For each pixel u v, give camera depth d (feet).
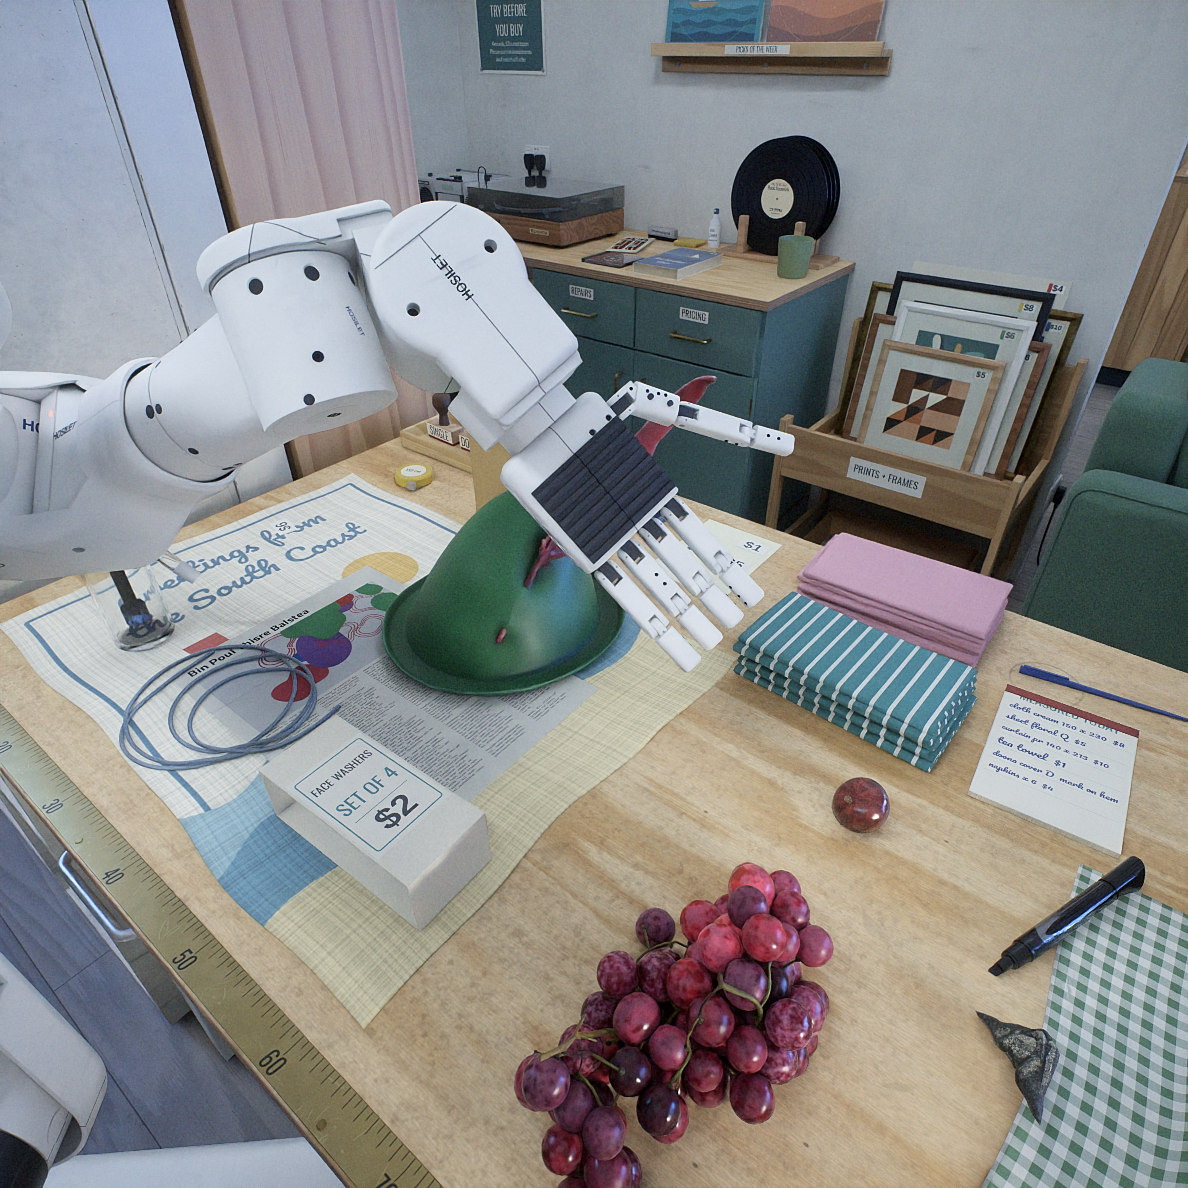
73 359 2.699
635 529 1.550
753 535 3.038
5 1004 1.226
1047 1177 1.316
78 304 2.652
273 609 2.652
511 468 1.488
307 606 2.663
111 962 4.681
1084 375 6.713
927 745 1.989
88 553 1.709
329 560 2.902
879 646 2.259
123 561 1.777
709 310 6.653
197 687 2.329
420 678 2.340
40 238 2.502
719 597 1.606
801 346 7.196
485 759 2.089
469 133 9.617
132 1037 4.326
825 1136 1.369
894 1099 1.417
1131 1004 1.553
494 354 1.326
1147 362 6.032
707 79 7.531
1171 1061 1.464
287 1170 2.769
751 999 1.241
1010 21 5.930
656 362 7.251
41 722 2.217
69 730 2.191
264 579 2.802
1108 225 6.134
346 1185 1.340
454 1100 1.419
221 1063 4.213
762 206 7.266
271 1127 3.963
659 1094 1.216
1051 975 1.604
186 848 1.867
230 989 1.580
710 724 2.199
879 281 7.407
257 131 2.908
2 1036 1.215
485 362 1.322
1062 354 6.387
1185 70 5.466
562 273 7.462
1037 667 2.394
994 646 2.478
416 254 1.287
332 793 1.775
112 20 2.443
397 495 3.327
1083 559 5.750
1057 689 2.312
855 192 7.174
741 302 6.430
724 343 6.711
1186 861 1.825
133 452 1.506
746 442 1.667
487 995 1.575
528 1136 1.371
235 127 2.843
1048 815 1.911
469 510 3.217
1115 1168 1.326
